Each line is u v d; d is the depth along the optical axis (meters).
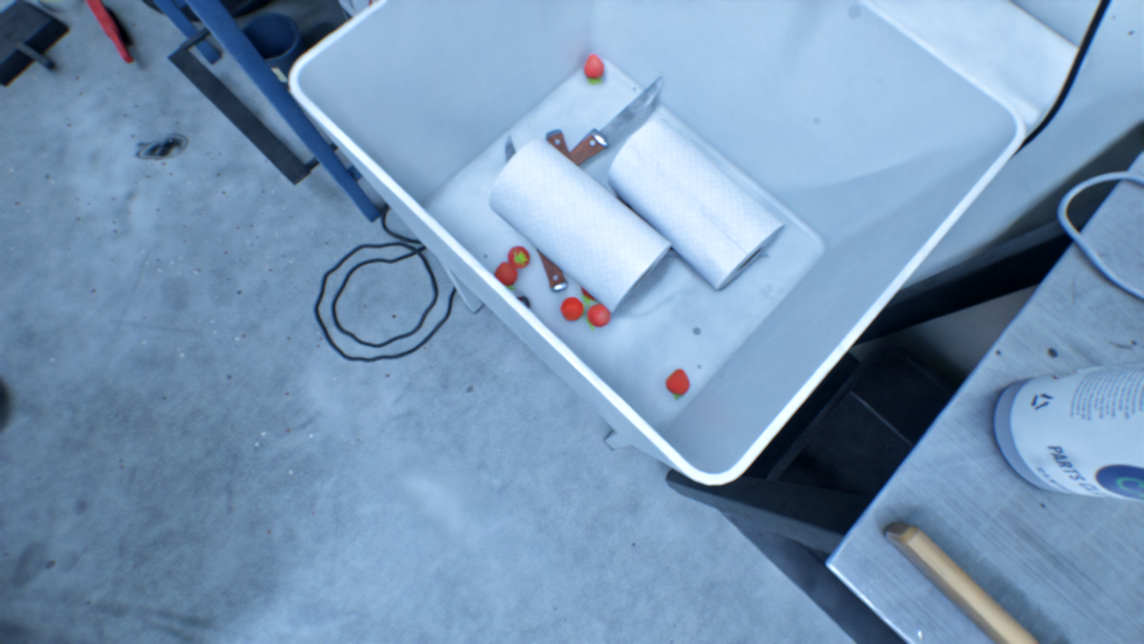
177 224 1.354
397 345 1.289
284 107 0.908
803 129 0.669
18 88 1.441
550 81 0.810
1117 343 0.391
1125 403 0.287
